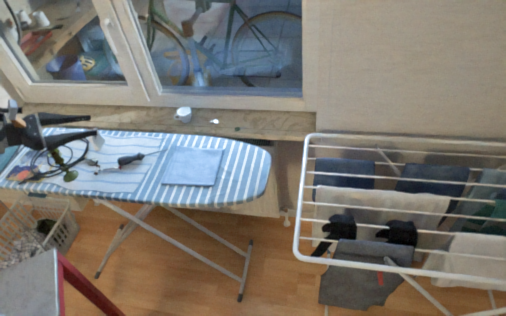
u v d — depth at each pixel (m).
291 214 2.141
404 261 1.017
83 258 2.117
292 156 1.776
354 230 1.062
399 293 1.763
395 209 1.166
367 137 1.317
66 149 1.504
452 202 1.264
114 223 2.276
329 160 1.257
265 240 2.066
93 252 2.139
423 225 1.196
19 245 2.034
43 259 1.082
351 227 1.063
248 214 2.042
